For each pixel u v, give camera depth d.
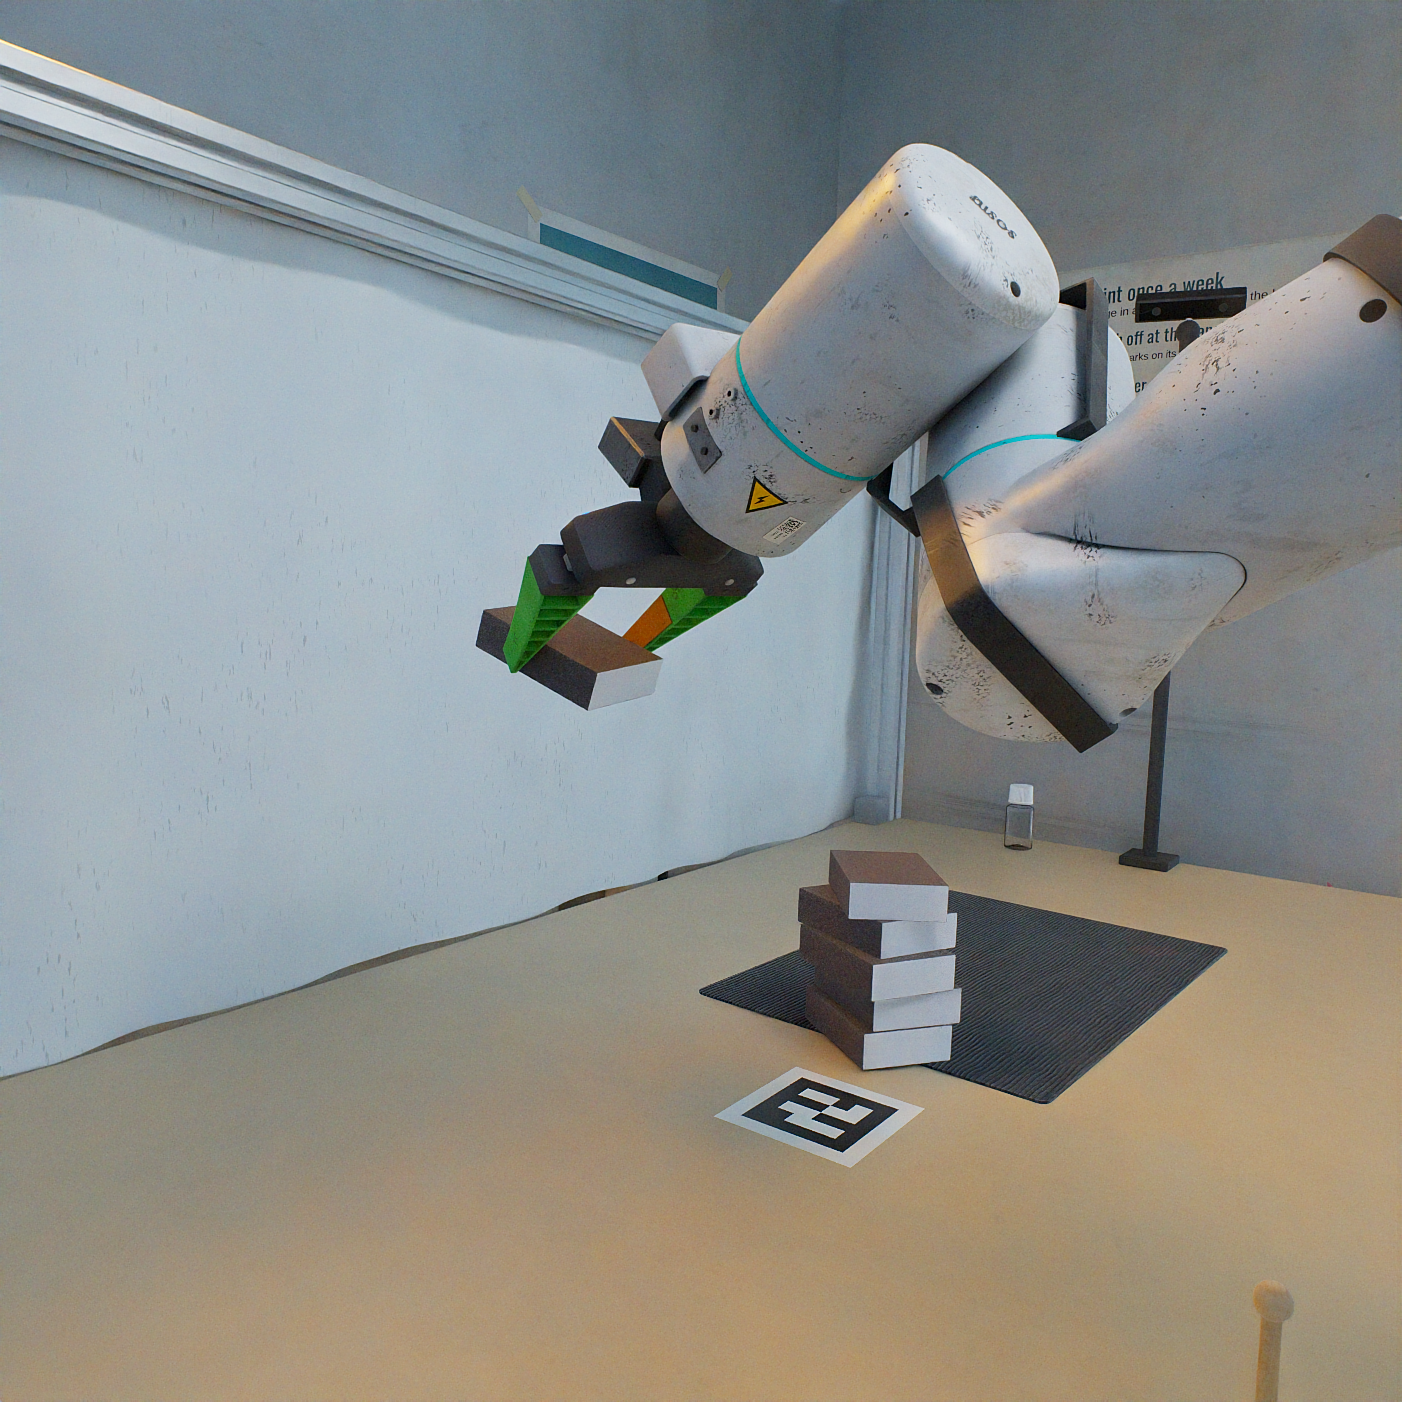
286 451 0.869
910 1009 0.795
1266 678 2.273
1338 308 0.372
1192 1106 0.752
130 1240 0.562
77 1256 0.548
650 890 1.243
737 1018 0.880
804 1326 0.513
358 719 0.948
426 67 1.811
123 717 0.790
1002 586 0.429
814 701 1.546
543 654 0.710
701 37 2.341
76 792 0.760
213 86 1.541
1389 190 2.098
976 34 2.561
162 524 0.805
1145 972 1.015
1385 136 2.097
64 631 0.747
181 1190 0.609
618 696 0.719
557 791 1.149
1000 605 0.430
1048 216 2.486
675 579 0.650
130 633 0.790
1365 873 2.186
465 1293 0.529
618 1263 0.556
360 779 0.957
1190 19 2.288
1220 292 1.354
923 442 2.699
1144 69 2.347
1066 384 0.501
